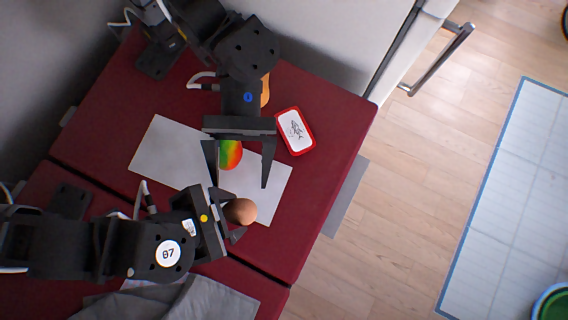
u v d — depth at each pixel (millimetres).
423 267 1766
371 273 1758
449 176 1866
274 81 923
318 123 899
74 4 898
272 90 918
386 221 1814
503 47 2029
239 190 858
